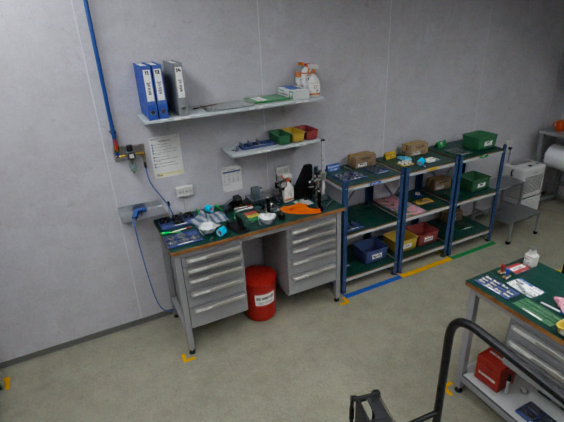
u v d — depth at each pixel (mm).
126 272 3119
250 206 3192
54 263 2863
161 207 3008
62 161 2665
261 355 2952
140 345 3096
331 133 3502
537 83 4446
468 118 4165
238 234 2801
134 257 3106
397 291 3555
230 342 3084
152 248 3145
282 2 2938
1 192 2573
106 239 2966
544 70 4423
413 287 3597
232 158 3181
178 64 2501
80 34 2471
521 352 2062
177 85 2541
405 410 2495
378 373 2759
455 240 4014
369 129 3664
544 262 3857
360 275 3590
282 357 2926
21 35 2349
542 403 2313
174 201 3093
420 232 4157
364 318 3260
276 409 2541
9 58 2361
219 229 2763
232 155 2904
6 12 2284
